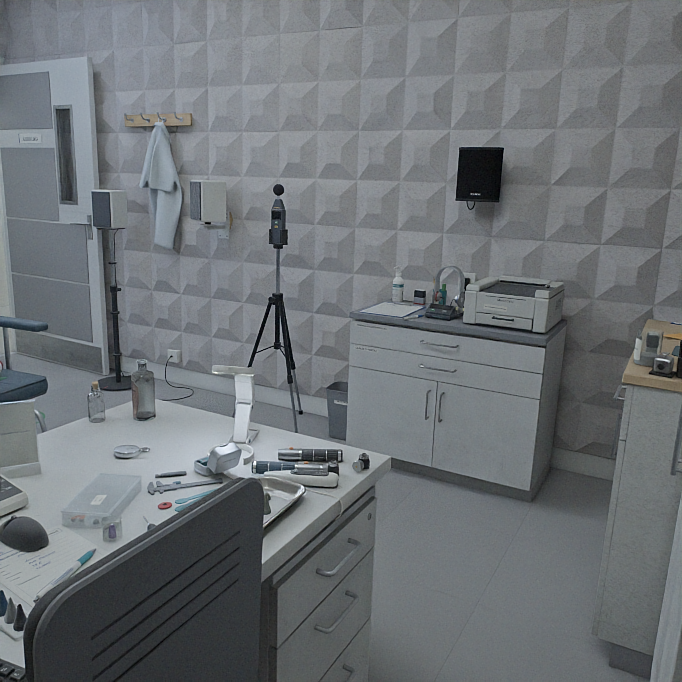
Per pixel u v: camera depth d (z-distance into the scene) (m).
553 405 2.993
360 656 1.500
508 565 2.361
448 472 3.003
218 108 3.701
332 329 3.628
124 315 4.439
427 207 3.220
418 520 2.658
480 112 3.010
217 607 0.867
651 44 2.633
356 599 1.346
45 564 1.012
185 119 3.808
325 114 3.395
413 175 3.244
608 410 3.019
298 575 1.171
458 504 2.804
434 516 2.695
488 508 2.778
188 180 3.934
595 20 2.715
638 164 2.736
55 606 0.620
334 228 3.528
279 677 1.162
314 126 3.464
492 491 2.915
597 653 1.925
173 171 3.854
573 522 2.685
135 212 4.211
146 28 3.850
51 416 3.663
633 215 2.782
